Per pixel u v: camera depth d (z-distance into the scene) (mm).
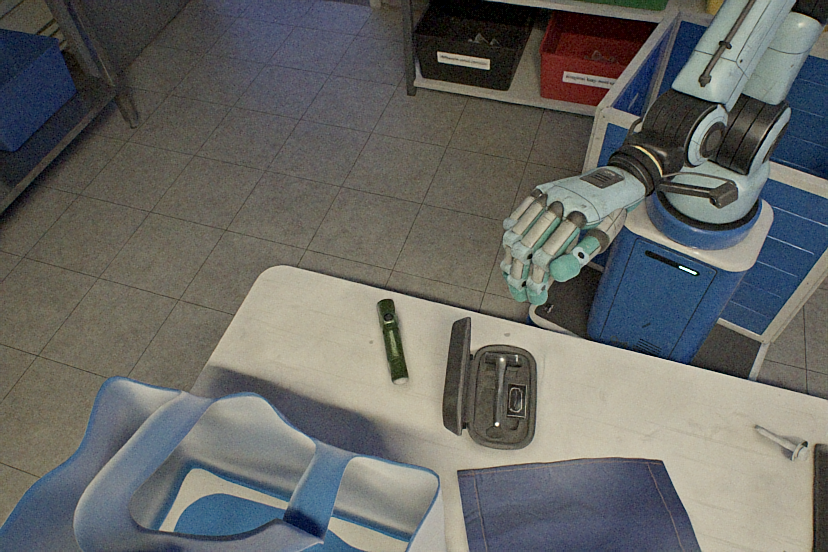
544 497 793
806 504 776
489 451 836
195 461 840
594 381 891
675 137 714
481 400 865
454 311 974
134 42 2705
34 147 2100
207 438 742
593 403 870
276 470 776
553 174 2192
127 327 1882
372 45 2722
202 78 2633
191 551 428
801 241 1288
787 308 1425
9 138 2052
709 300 1229
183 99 2551
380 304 950
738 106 998
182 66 2692
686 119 705
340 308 987
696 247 1159
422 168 2241
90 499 483
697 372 892
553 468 815
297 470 759
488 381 882
